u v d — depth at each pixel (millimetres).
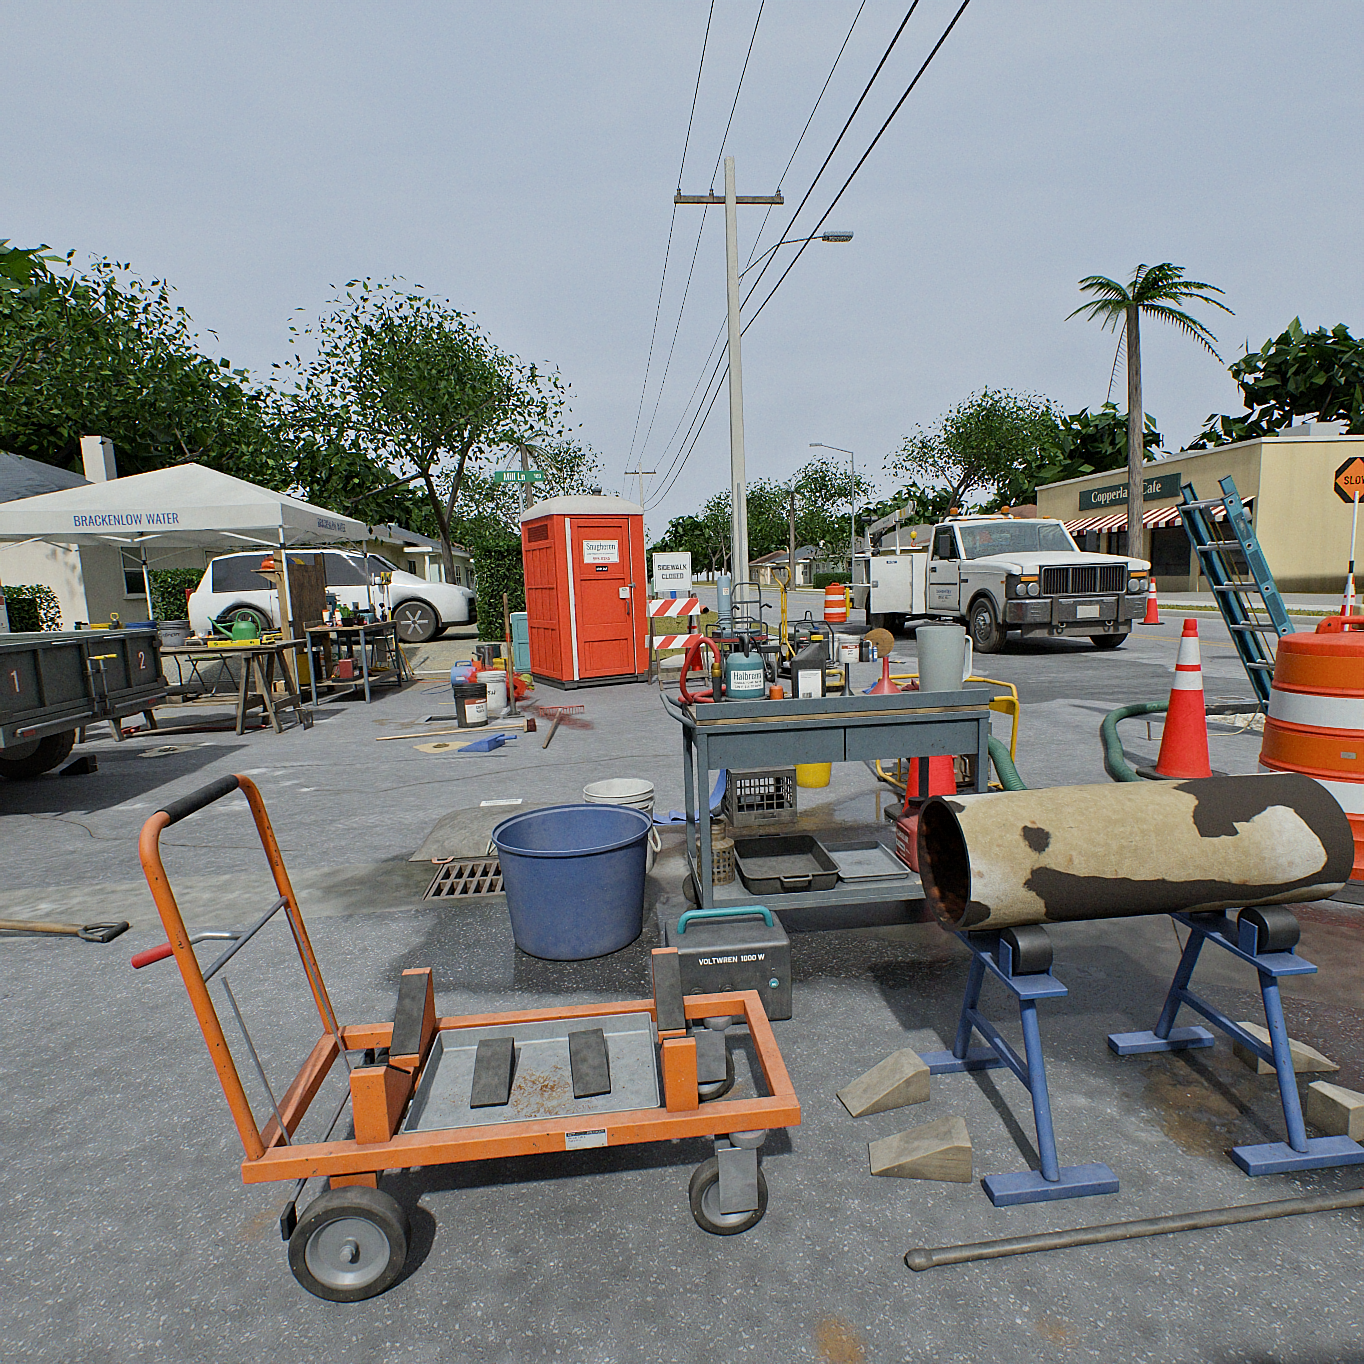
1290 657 3105
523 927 2676
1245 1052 1980
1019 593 10875
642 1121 1473
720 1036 1885
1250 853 1626
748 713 2526
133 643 5418
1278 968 1640
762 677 2611
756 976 2217
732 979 2211
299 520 8968
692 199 15769
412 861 3682
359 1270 1419
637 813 2972
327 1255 1409
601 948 2659
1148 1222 1483
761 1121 1493
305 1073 1659
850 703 2557
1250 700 7015
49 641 4564
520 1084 1678
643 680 9835
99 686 5034
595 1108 1592
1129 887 1609
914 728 2604
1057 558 10883
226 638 10788
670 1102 1491
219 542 11337
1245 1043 1766
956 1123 1685
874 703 2565
